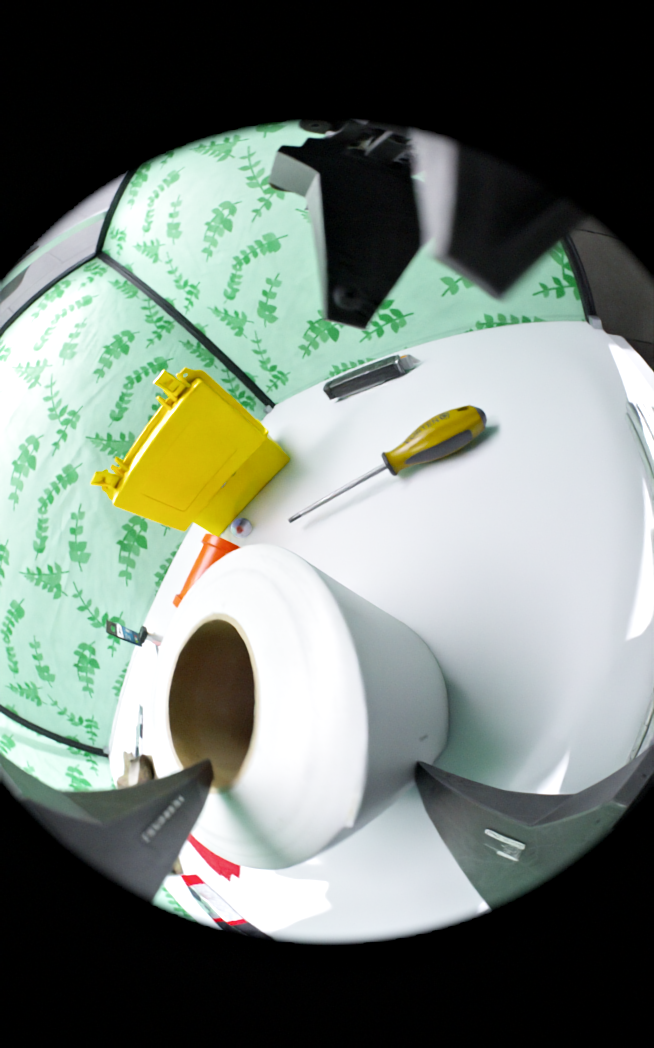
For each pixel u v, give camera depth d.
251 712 0.134
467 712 0.104
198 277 0.326
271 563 0.100
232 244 0.245
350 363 0.480
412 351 0.373
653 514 0.067
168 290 0.358
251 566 0.107
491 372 0.225
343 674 0.058
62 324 0.209
